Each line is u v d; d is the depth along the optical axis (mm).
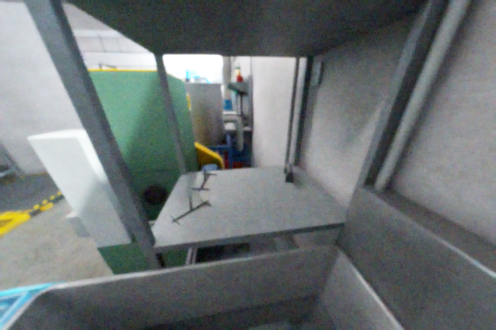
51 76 2197
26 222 1689
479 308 167
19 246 1413
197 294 377
